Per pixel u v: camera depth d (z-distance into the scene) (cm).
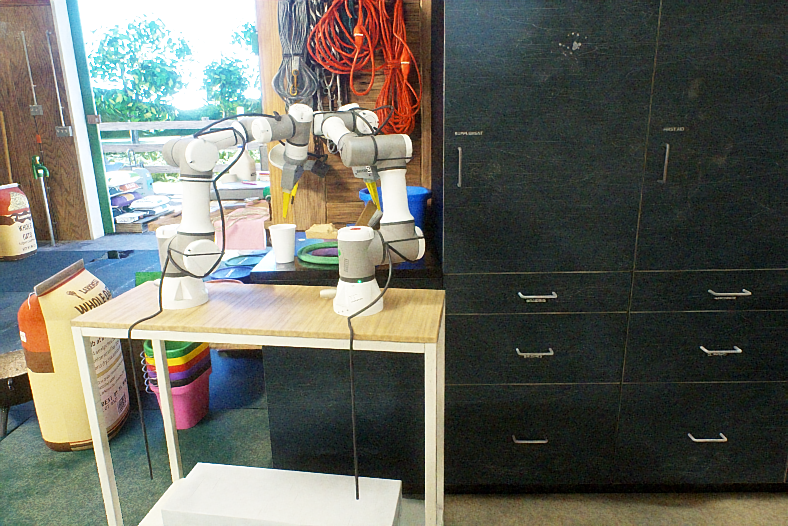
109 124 991.3
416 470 180.3
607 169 152.4
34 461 215.3
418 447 177.9
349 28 195.7
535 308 163.7
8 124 584.8
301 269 162.2
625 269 160.0
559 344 166.7
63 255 547.1
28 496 195.2
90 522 181.9
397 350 120.7
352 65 184.2
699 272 159.8
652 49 143.8
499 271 160.9
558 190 154.2
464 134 150.5
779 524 174.6
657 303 162.6
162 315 134.8
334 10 186.8
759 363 167.2
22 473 208.1
